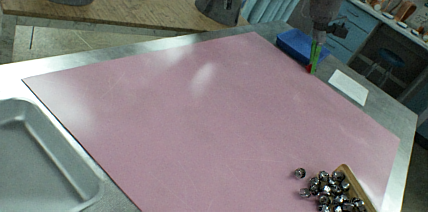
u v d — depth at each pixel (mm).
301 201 699
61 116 592
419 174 3095
